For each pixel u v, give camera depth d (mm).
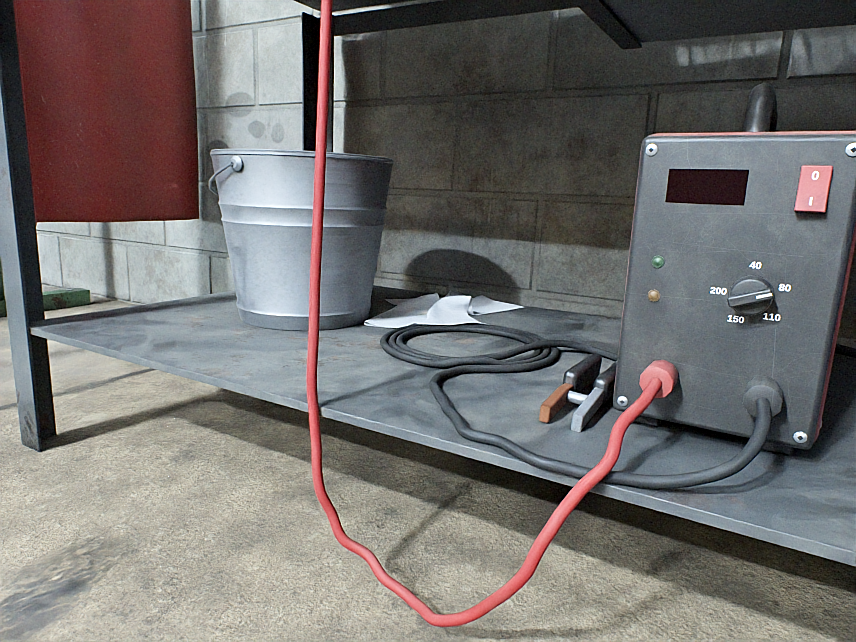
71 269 2144
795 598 627
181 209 1667
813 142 451
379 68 1366
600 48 1118
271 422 1039
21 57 1316
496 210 1277
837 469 496
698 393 523
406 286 1427
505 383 688
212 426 1012
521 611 591
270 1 1493
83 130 1418
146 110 1538
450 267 1356
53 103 1382
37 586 600
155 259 1892
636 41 923
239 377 671
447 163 1318
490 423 566
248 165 824
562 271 1226
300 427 1022
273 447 940
